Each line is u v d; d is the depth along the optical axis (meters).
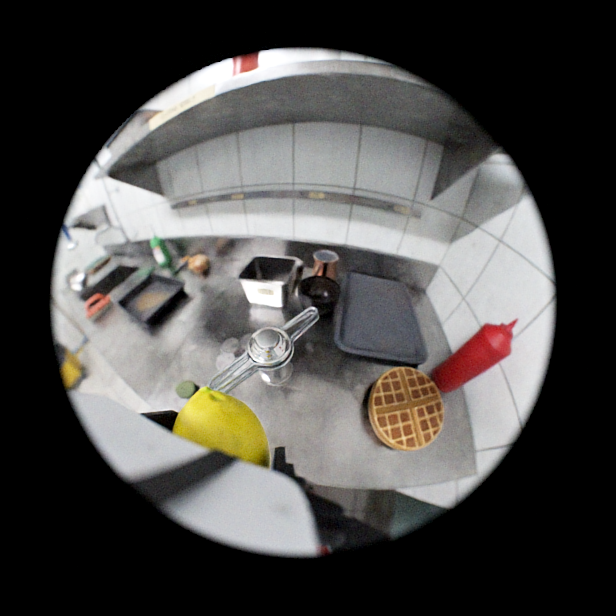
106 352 0.303
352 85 0.117
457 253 0.392
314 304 0.396
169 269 0.661
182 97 0.229
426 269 0.510
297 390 0.308
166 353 0.342
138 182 0.377
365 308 0.482
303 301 0.413
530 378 0.113
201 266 0.609
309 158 0.382
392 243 0.504
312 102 0.186
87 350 1.012
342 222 0.504
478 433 0.181
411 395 0.254
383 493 0.470
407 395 0.258
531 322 0.135
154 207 0.580
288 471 0.066
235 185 0.478
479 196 0.262
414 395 0.254
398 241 0.493
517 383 0.138
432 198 0.350
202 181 0.475
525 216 0.134
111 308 0.447
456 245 0.396
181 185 0.491
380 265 0.558
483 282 0.280
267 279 0.571
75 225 0.545
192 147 0.377
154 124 0.146
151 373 0.294
